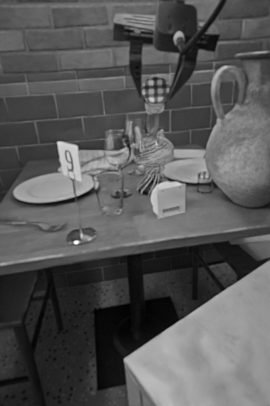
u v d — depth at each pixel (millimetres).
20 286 930
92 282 1601
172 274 1633
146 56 1182
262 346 340
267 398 290
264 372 312
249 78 604
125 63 1179
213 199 766
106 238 615
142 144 753
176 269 1664
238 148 598
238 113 624
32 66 1129
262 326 366
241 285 436
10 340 1294
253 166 589
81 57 1145
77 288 1578
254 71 586
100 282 1610
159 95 469
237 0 1158
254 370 315
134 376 321
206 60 1229
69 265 1531
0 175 1278
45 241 621
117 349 1200
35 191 877
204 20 1169
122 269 1600
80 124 1246
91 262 1546
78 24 1099
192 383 305
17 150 1248
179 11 321
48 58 1127
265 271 462
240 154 597
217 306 400
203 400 290
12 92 1154
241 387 299
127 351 1177
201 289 1510
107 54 1156
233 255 1009
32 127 1219
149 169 806
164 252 1601
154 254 1597
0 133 1208
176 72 460
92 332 1303
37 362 1185
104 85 1200
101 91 1207
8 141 1226
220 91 1290
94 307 1441
